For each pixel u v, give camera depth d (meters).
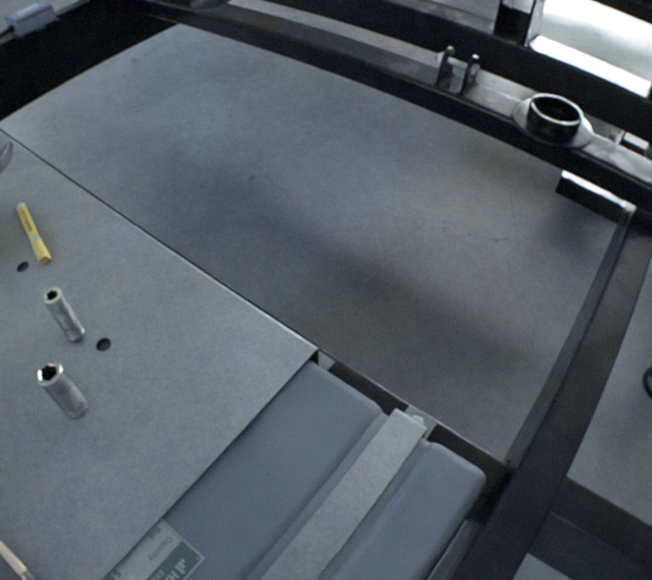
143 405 0.536
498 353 1.238
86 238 0.693
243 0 2.620
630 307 0.600
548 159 0.770
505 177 1.658
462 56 1.173
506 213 1.549
